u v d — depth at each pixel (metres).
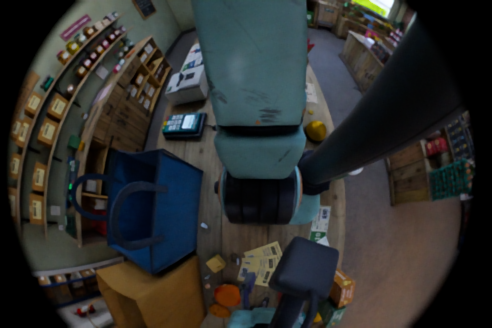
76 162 0.681
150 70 1.622
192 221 0.395
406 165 0.817
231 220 0.128
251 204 0.115
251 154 0.080
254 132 0.072
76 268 0.510
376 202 1.087
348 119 0.087
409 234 0.821
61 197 0.603
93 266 0.770
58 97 0.390
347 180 1.219
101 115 0.886
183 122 0.499
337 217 0.375
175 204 0.309
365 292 0.790
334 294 0.220
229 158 0.085
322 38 1.877
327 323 0.167
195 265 0.369
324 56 1.700
